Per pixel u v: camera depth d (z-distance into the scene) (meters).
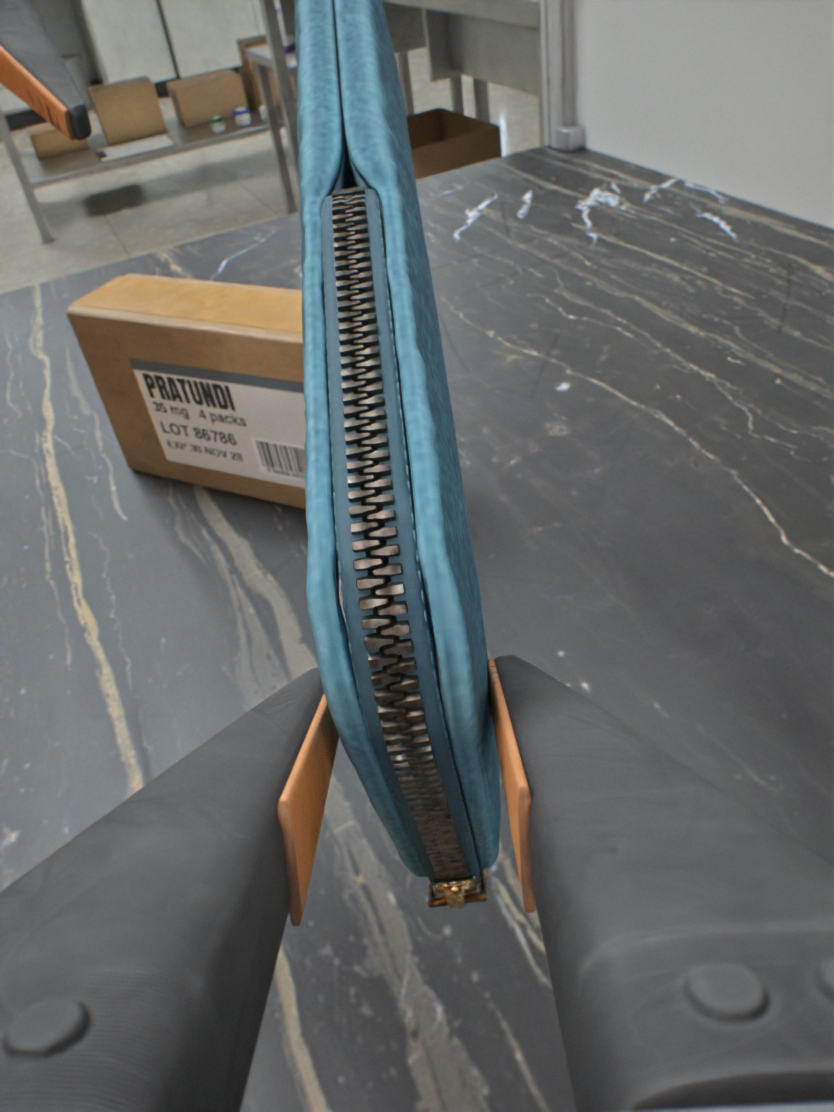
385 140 0.149
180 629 0.525
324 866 0.389
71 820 0.426
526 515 0.569
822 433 0.599
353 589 0.100
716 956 0.055
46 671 0.511
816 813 0.380
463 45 1.602
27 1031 0.051
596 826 0.073
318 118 0.153
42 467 0.696
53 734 0.471
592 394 0.678
